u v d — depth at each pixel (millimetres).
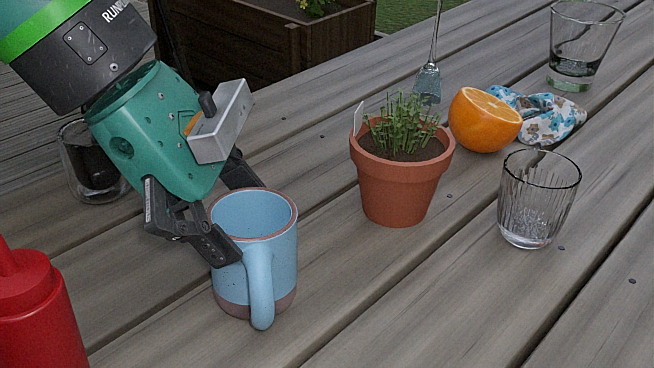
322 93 997
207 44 2515
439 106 969
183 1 2505
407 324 586
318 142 867
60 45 426
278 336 570
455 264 659
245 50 2365
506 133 797
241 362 544
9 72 2810
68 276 630
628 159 848
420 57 1132
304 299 610
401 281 635
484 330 582
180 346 557
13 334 371
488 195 772
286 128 898
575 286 648
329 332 583
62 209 723
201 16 2465
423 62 1113
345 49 2300
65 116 2468
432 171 649
